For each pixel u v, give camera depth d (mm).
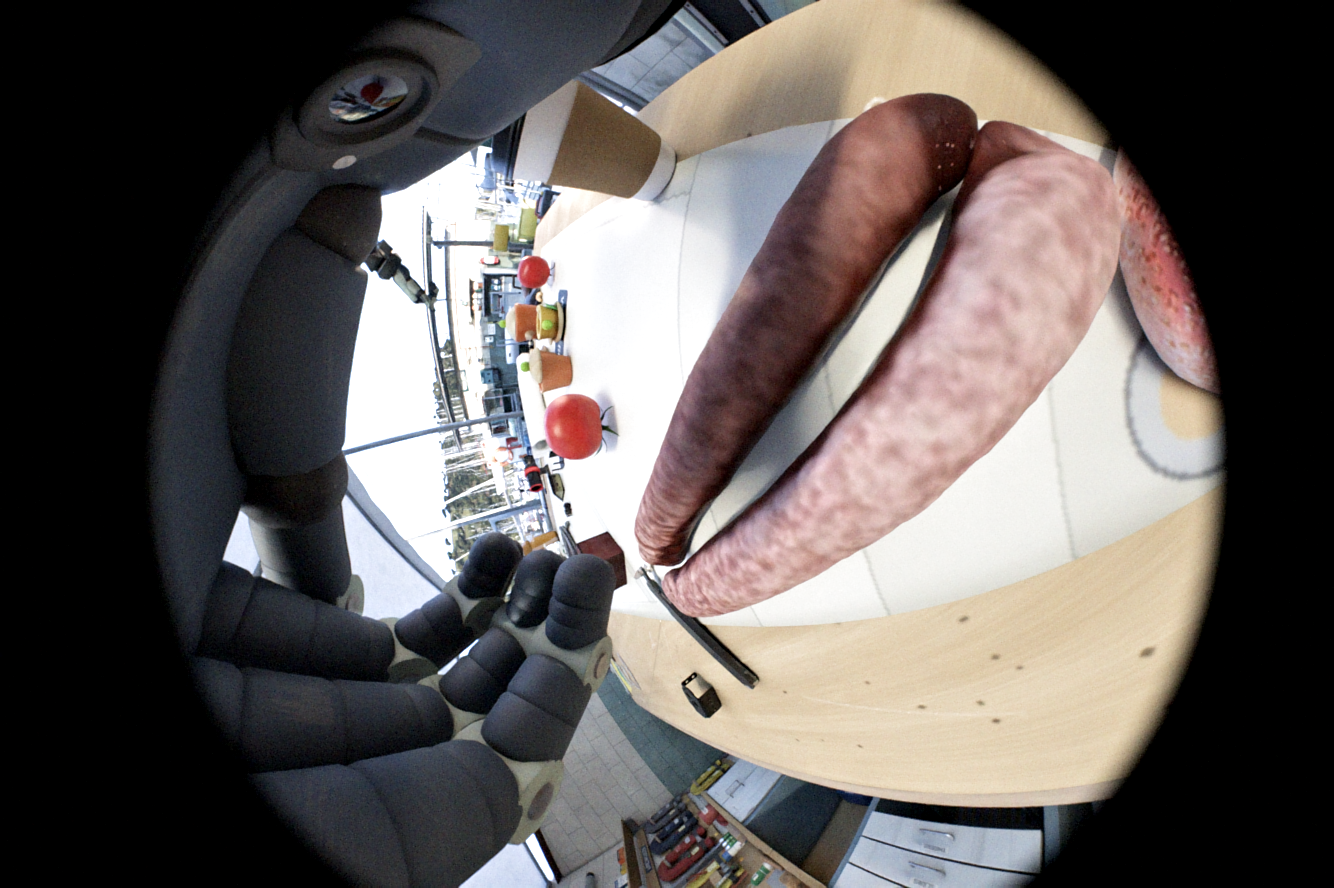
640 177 82
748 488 116
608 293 177
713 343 68
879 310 53
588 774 1423
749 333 58
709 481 98
